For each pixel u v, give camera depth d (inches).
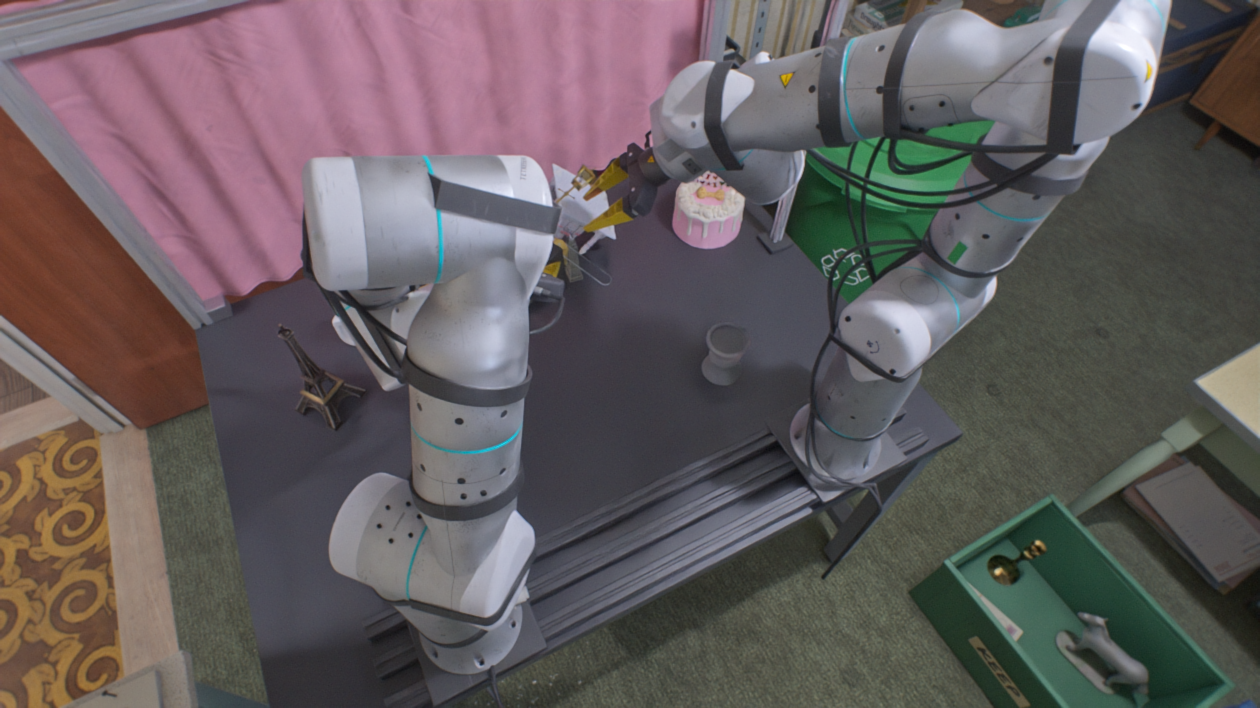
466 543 26.45
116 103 43.54
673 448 50.36
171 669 39.62
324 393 50.46
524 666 43.01
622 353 55.13
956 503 79.37
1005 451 82.99
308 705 41.11
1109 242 101.82
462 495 24.88
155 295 72.29
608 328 56.54
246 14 43.19
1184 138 114.71
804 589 74.12
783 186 36.15
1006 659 62.62
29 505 80.52
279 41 45.55
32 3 38.03
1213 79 105.37
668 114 32.59
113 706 38.13
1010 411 86.06
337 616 43.97
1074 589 70.53
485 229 20.44
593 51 56.97
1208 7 106.90
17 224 60.60
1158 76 109.19
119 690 38.58
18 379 90.41
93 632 72.46
